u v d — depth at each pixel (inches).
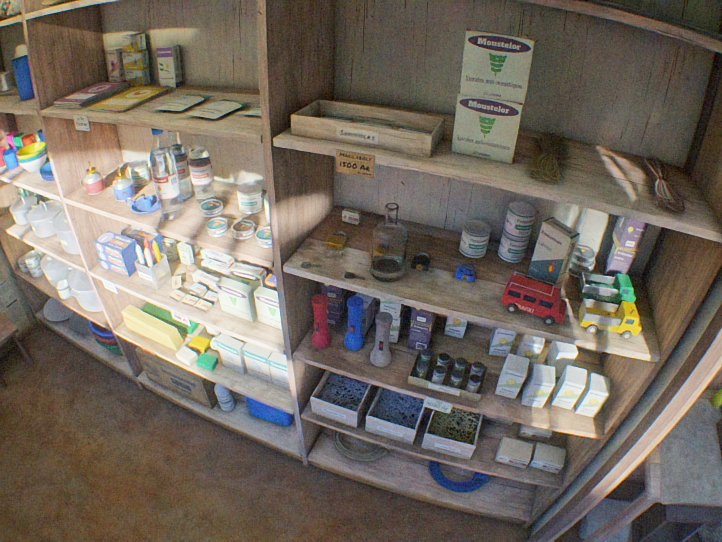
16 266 78.64
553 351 47.06
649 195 30.17
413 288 40.82
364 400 56.48
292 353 51.05
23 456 58.85
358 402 57.71
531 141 37.80
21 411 67.16
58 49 45.62
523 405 44.59
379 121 38.19
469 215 47.76
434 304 39.04
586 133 38.52
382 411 56.45
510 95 30.45
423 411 55.92
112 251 58.00
